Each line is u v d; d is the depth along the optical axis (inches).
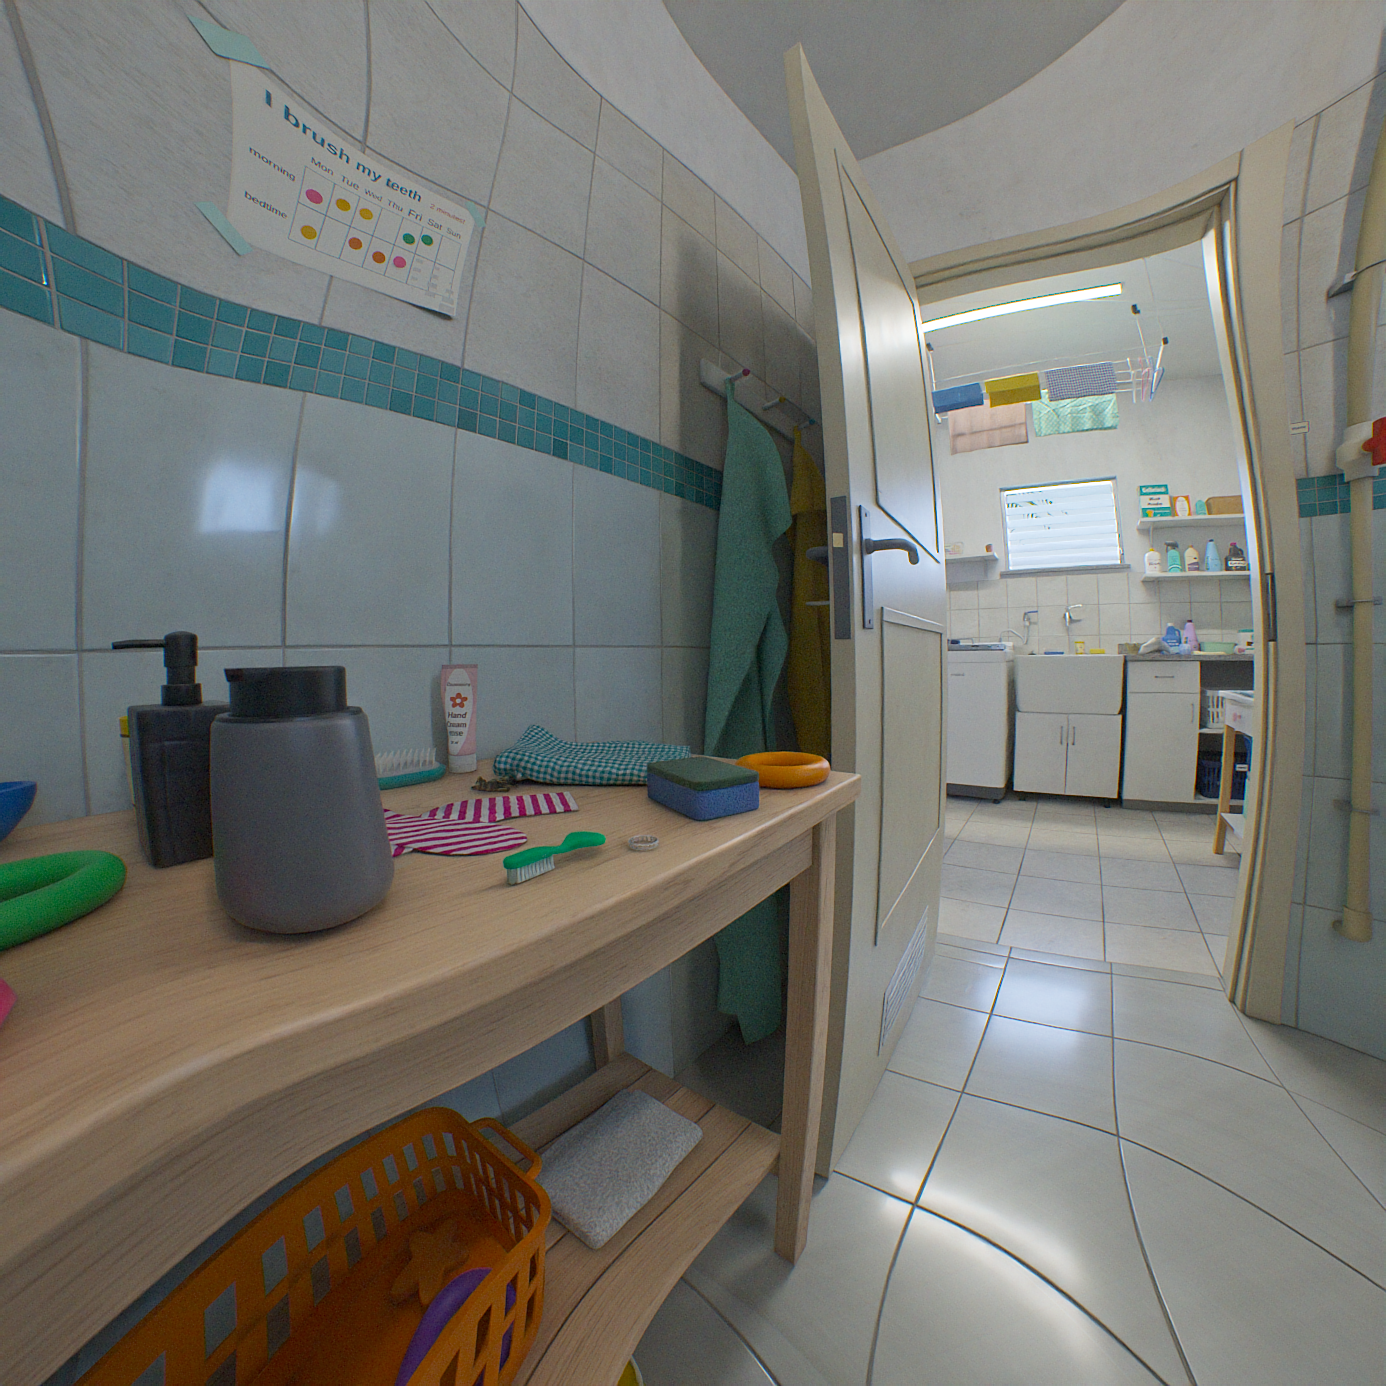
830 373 26.42
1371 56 30.62
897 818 34.61
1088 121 39.31
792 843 19.50
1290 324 31.86
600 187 31.55
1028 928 57.90
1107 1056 33.57
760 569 39.88
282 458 18.27
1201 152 34.73
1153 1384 17.44
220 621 16.68
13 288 11.61
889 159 53.29
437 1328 13.27
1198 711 87.33
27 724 11.67
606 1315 14.07
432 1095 8.16
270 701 8.05
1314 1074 29.23
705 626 41.77
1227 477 94.17
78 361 12.32
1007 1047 37.81
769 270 51.32
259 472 17.53
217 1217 5.35
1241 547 93.62
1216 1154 24.57
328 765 8.43
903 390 39.86
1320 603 31.84
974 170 46.94
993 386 85.70
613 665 33.97
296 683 8.35
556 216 28.76
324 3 17.14
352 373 20.28
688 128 40.30
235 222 15.01
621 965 12.42
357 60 17.95
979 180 46.81
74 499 12.34
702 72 42.17
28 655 11.69
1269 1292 19.89
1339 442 30.62
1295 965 32.75
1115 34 38.07
